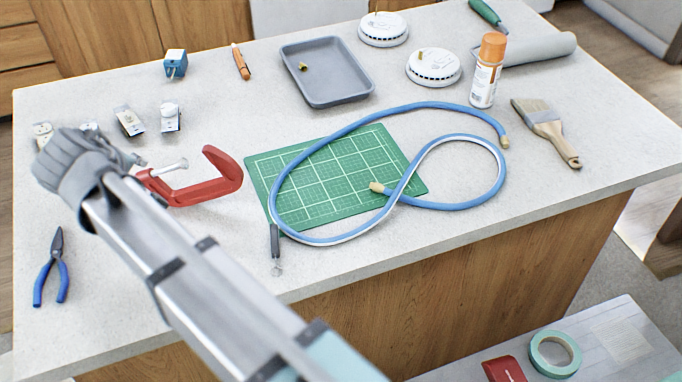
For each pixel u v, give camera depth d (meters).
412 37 1.410
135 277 0.910
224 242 0.960
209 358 0.512
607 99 1.240
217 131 1.159
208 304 0.511
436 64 1.264
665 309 1.926
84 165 0.637
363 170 1.078
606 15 3.237
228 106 1.216
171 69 1.264
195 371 1.131
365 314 1.238
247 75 1.274
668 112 2.666
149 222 0.533
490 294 1.418
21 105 1.214
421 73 1.254
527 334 1.303
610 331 1.309
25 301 0.878
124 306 0.872
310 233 0.975
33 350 0.821
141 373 1.061
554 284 1.533
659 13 2.920
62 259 0.933
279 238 0.967
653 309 1.926
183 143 1.133
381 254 0.944
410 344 1.445
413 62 1.274
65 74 2.457
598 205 1.300
